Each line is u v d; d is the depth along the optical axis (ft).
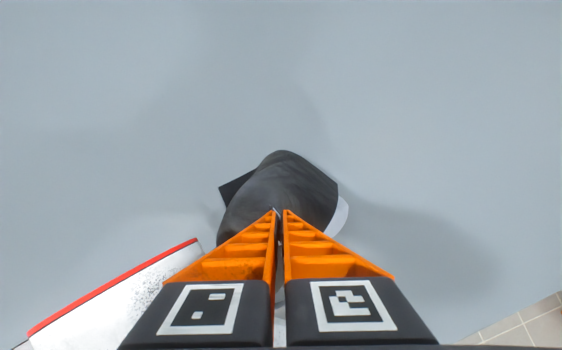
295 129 1.235
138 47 1.288
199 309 0.204
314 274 0.291
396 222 1.178
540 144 1.232
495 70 1.282
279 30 1.304
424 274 1.148
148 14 1.312
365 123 1.241
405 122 1.243
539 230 1.177
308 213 0.612
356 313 0.193
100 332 0.421
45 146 1.217
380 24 1.312
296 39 1.298
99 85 1.259
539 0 1.336
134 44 1.290
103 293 0.437
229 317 0.194
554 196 1.199
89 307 0.427
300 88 1.263
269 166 0.925
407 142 1.229
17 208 1.177
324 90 1.263
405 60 1.286
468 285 1.143
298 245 0.333
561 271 1.153
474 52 1.294
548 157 1.223
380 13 1.320
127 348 0.175
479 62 1.287
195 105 1.248
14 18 1.305
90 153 1.214
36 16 1.307
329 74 1.274
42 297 1.126
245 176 1.194
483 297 1.137
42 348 0.429
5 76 1.263
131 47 1.287
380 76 1.274
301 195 0.648
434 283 1.143
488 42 1.302
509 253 1.163
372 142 1.229
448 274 1.149
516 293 1.140
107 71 1.269
